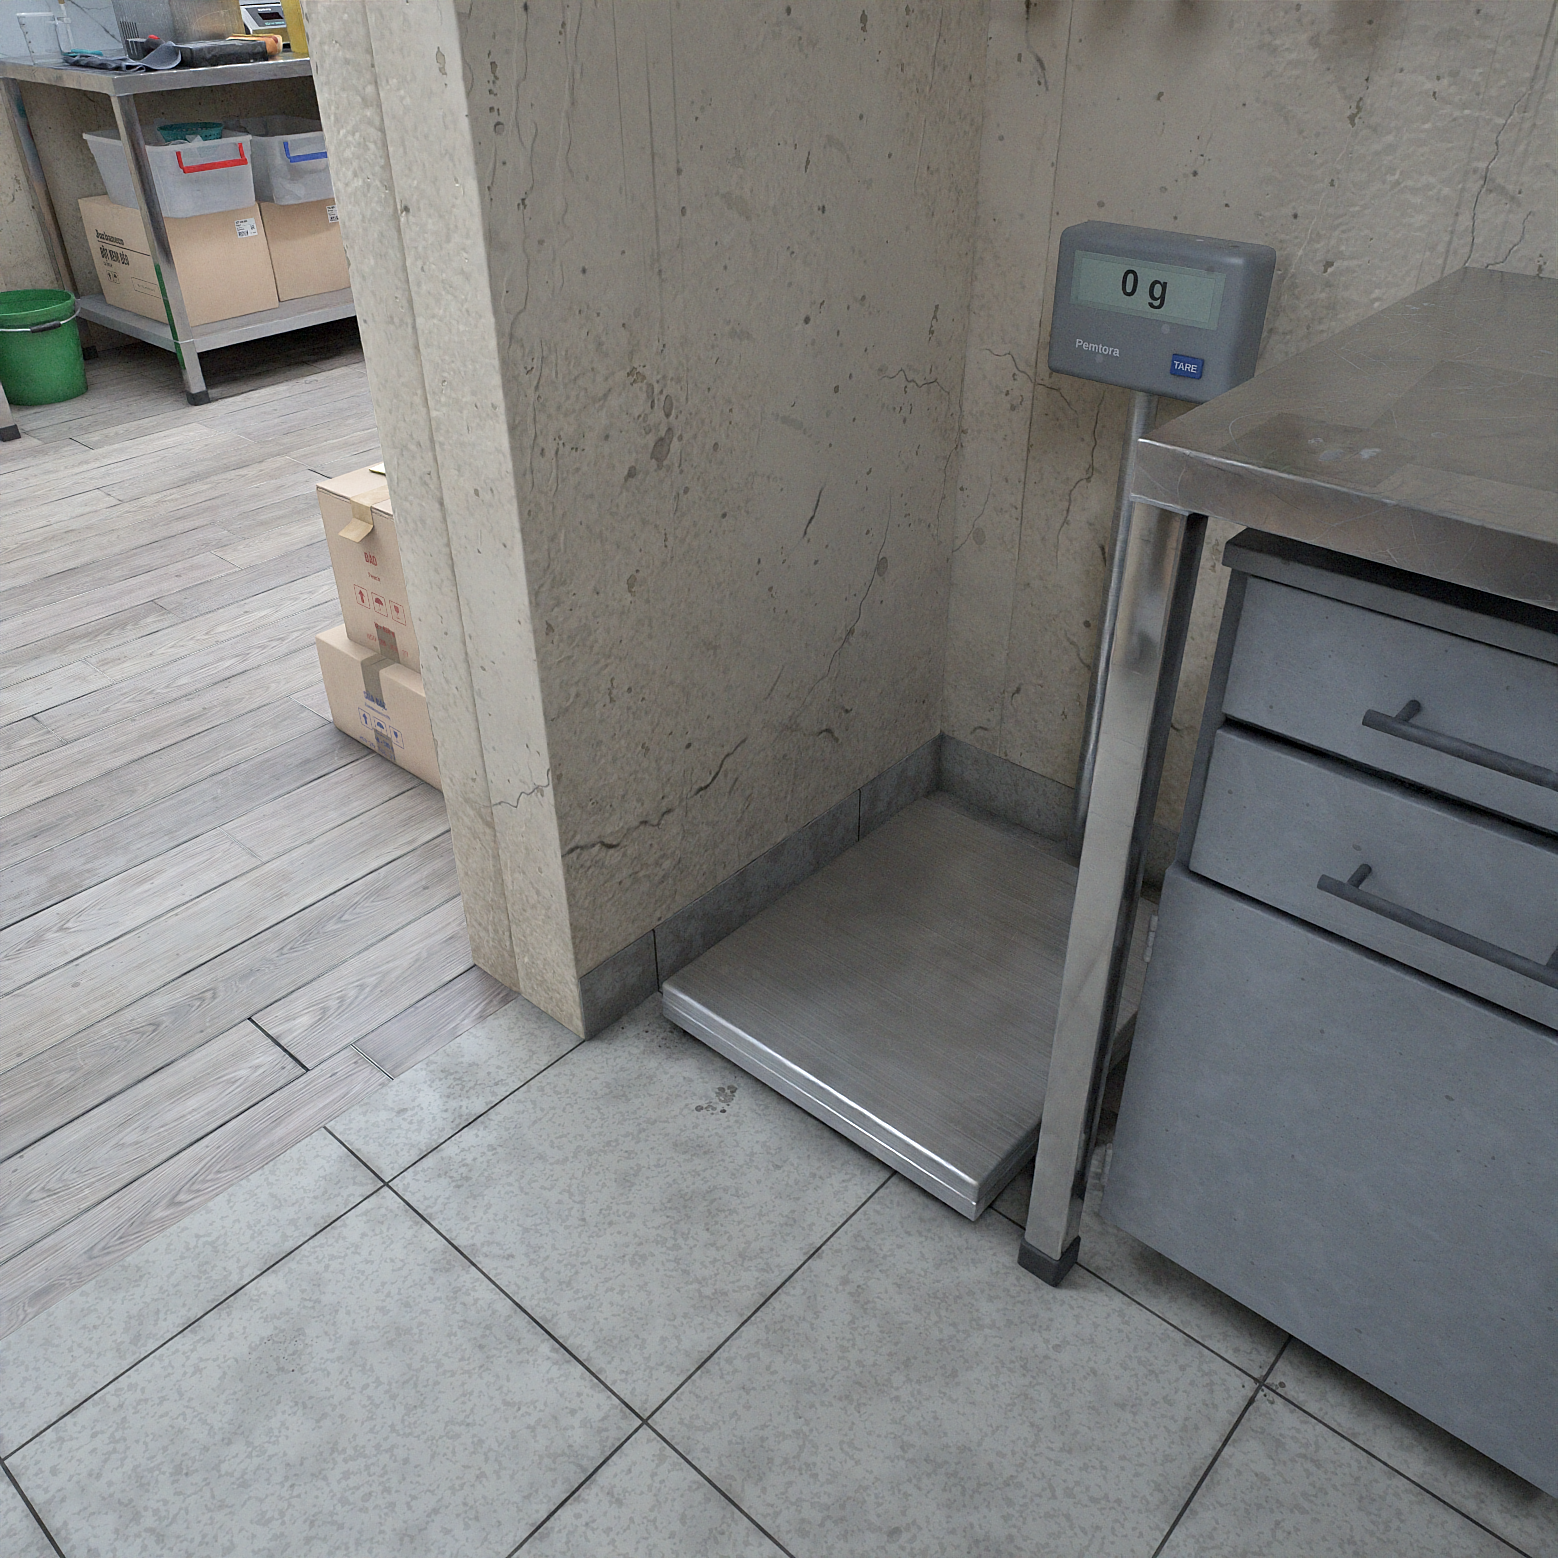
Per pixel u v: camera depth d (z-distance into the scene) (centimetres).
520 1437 117.6
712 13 117.2
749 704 158.8
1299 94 128.7
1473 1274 100.3
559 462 122.8
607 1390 121.3
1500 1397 103.5
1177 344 136.2
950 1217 136.8
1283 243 135.6
